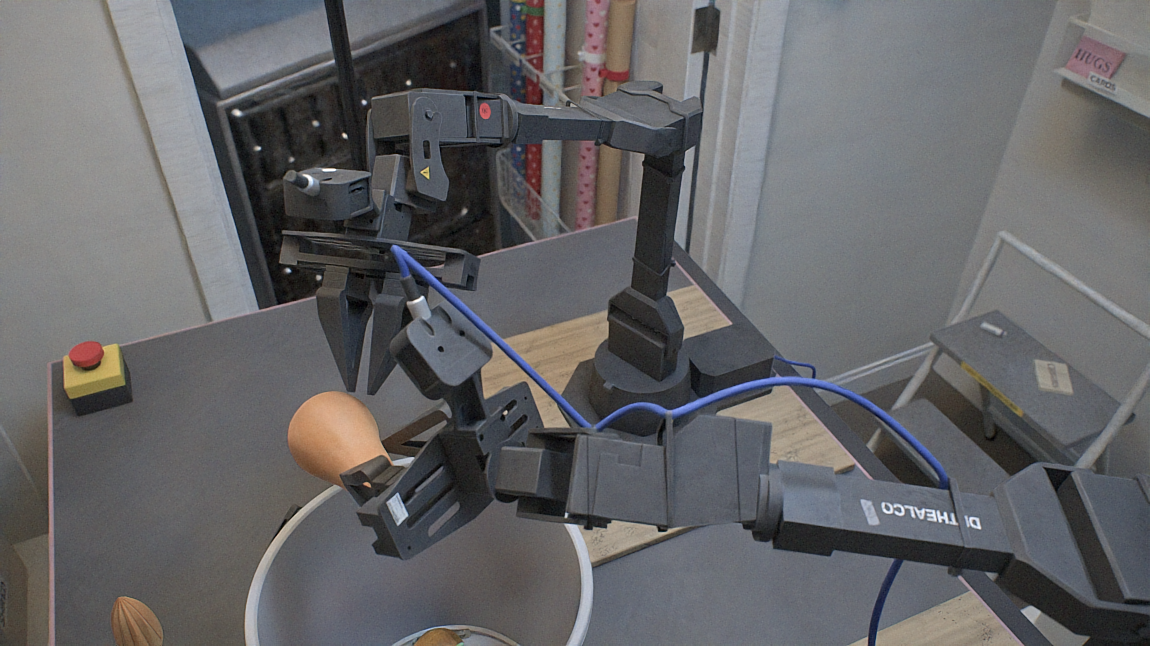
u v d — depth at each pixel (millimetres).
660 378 1147
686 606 1014
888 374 2461
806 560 1061
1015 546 516
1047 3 1898
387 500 547
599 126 865
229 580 1039
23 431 1459
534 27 2163
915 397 2451
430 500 594
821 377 2354
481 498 607
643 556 1064
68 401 1257
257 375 1297
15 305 1334
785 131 1790
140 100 1227
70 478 1153
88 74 1196
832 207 1983
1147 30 1544
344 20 1152
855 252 2110
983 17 1842
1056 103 1974
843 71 1764
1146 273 1893
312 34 1965
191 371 1304
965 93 1952
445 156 2398
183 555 1065
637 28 1878
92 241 1327
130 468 1166
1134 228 1889
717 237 1916
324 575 849
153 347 1343
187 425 1223
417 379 553
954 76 1906
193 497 1130
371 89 2119
